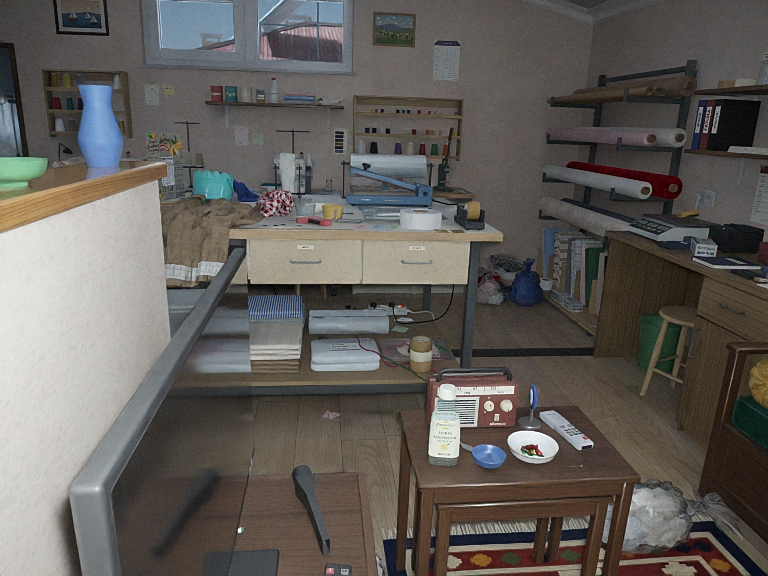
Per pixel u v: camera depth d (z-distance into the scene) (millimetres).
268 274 2123
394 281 2185
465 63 4529
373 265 2157
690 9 3337
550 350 3413
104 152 894
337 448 2322
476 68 4549
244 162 4561
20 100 4233
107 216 812
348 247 2127
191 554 592
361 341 2591
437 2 4376
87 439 741
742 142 2815
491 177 4818
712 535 1866
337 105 4318
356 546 1014
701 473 2224
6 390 548
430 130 4650
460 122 4567
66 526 676
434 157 4623
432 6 4380
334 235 2090
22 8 4074
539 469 1306
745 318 2109
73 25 4139
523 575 1677
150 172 968
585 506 1329
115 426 422
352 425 2505
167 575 499
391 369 2469
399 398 2769
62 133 4261
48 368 634
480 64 4544
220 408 769
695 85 3160
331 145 4598
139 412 444
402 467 1576
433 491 1248
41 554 614
